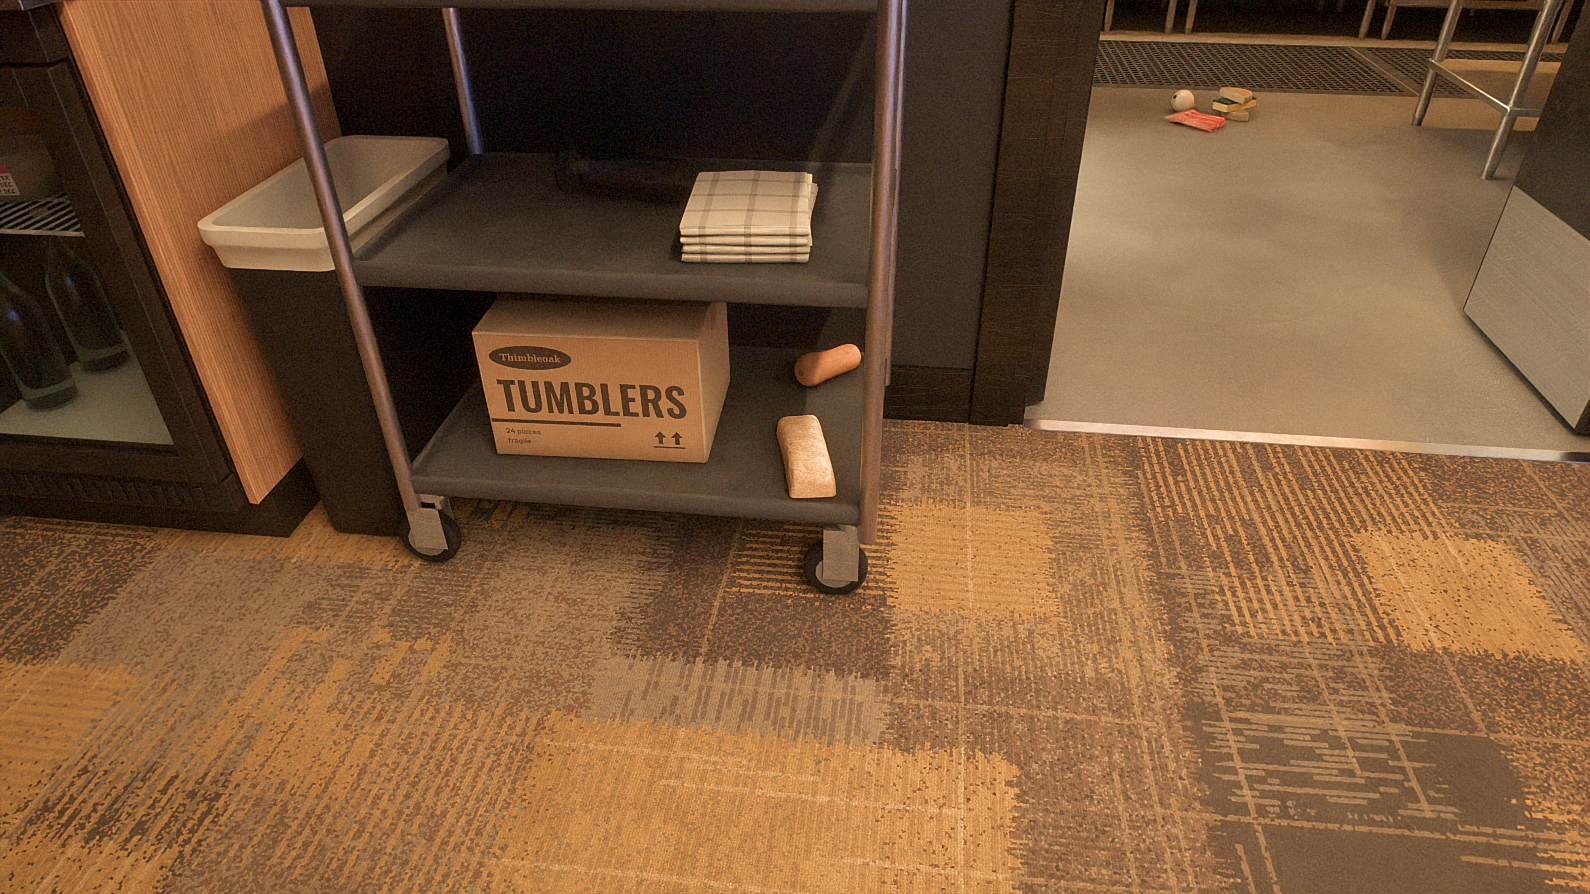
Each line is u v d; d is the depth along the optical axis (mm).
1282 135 3473
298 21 1621
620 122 1719
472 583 1591
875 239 1195
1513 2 4488
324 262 1375
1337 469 1825
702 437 1535
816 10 1064
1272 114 3683
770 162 1633
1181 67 4248
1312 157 3276
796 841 1204
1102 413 1990
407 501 1529
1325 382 2082
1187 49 4512
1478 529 1678
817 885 1156
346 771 1292
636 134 1728
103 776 1287
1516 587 1559
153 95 1323
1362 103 3800
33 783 1278
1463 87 3222
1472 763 1284
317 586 1588
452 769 1294
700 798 1255
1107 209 2901
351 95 1751
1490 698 1374
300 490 1714
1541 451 1864
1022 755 1305
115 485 1576
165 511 1690
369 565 1629
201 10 1400
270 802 1254
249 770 1294
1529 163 2092
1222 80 4063
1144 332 2272
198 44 1399
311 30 1658
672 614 1529
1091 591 1563
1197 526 1693
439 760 1306
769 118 1683
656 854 1191
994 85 1607
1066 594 1558
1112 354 2188
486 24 1653
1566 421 1952
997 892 1146
